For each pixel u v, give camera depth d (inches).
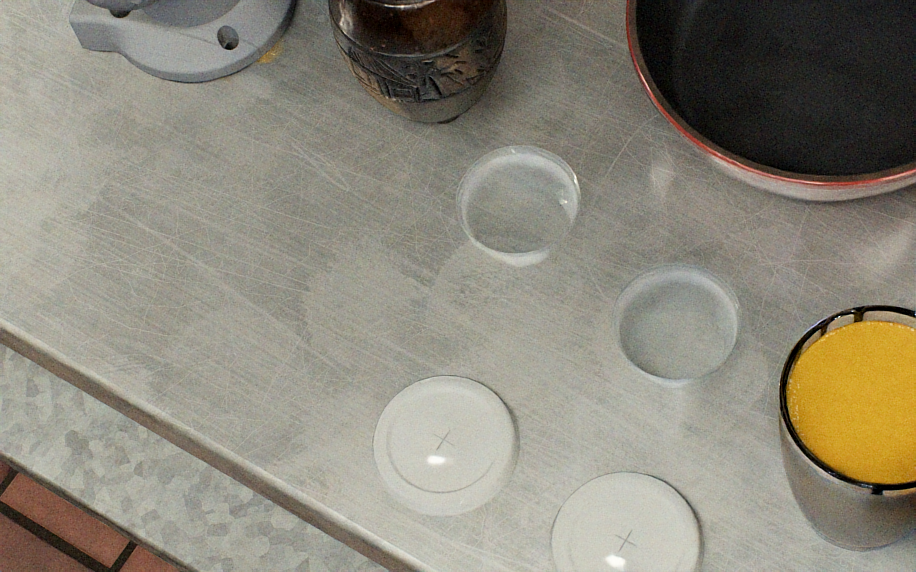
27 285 37.66
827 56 37.75
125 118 39.21
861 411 29.91
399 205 37.53
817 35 38.00
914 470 29.37
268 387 36.04
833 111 37.17
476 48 35.70
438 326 36.22
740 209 36.62
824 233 36.19
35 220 38.33
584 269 36.42
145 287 37.33
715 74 37.86
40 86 39.82
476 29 35.41
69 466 63.47
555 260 36.58
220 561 61.32
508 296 36.34
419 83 35.89
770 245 36.20
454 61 35.58
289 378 36.07
